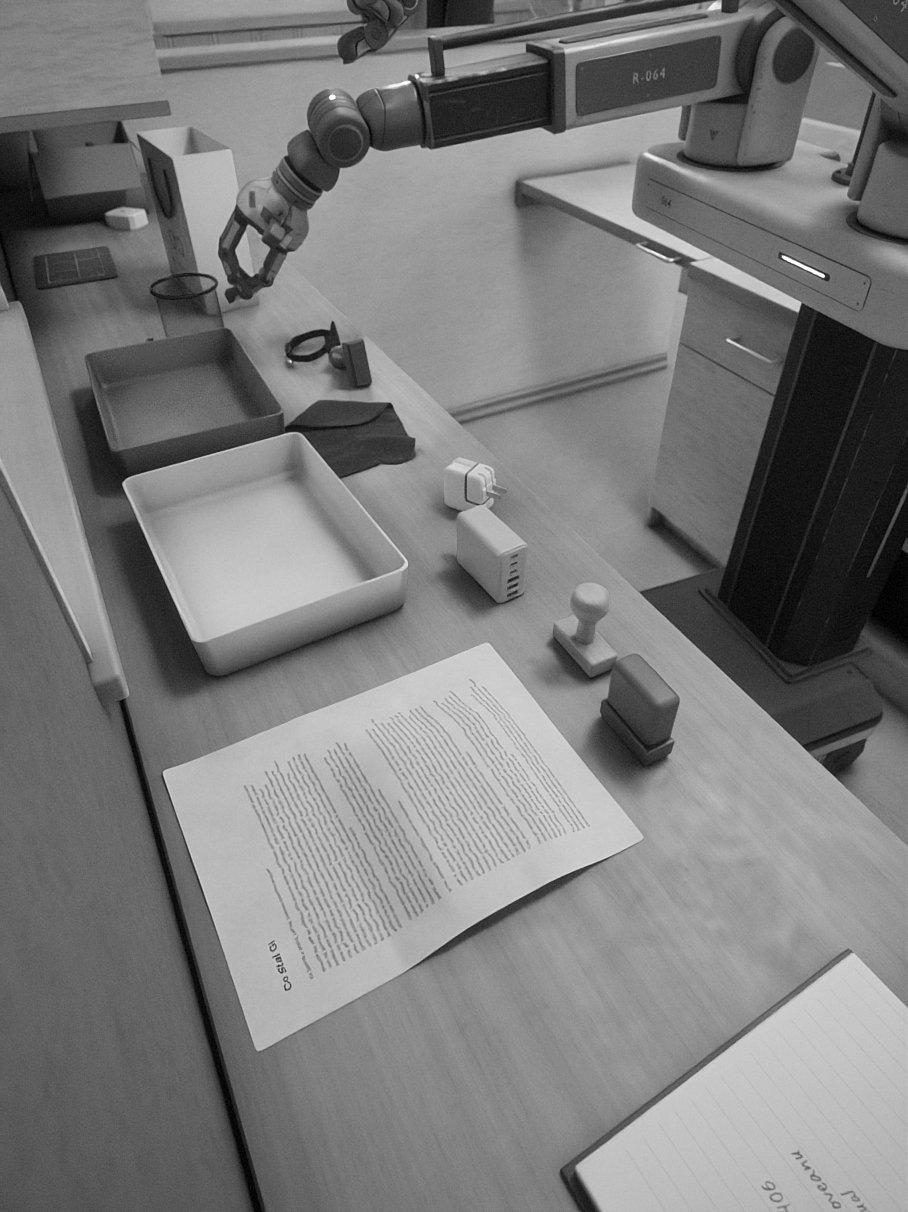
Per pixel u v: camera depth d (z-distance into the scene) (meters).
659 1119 0.394
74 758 0.344
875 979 0.444
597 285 2.682
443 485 0.845
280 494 0.830
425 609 0.697
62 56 0.884
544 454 2.587
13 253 1.434
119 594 0.717
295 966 0.463
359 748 0.570
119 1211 0.187
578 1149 0.394
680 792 0.552
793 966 0.461
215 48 1.817
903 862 0.510
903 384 1.100
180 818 0.539
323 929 0.480
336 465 0.872
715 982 0.454
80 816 0.312
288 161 0.928
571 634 0.643
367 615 0.676
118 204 1.574
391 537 0.777
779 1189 0.372
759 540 1.454
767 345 1.653
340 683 0.632
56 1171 0.158
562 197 2.157
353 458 0.881
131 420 0.953
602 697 0.618
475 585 0.721
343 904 0.492
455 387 2.659
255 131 1.919
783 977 0.456
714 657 1.526
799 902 0.490
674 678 0.632
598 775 0.563
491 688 0.624
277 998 0.450
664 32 0.923
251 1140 0.398
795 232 0.894
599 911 0.487
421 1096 0.412
